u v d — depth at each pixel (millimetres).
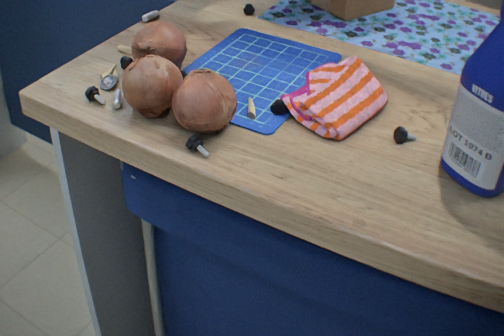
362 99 703
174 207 819
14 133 2130
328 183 613
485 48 542
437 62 849
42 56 1794
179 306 1015
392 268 541
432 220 559
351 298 705
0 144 2079
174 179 661
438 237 538
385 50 879
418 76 813
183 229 832
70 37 1675
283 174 626
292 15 986
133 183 852
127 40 901
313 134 691
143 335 1258
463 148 588
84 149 903
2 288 1565
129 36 913
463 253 517
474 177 582
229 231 776
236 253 789
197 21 962
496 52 529
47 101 747
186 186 654
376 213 571
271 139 682
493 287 482
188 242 892
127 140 679
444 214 566
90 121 709
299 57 852
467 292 501
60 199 1922
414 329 670
